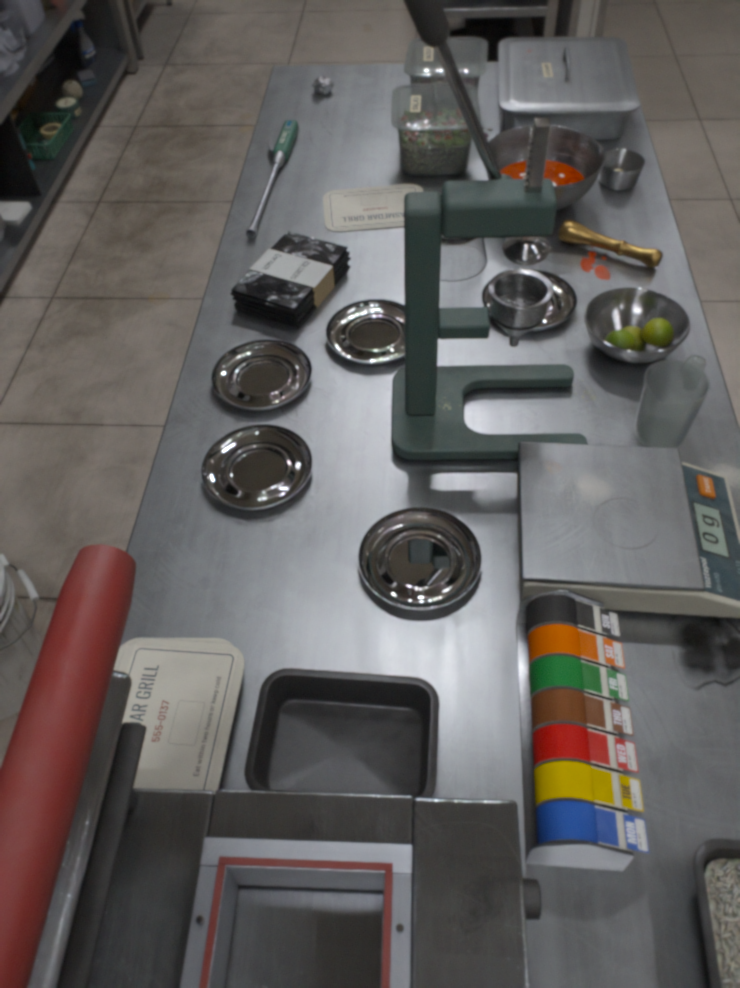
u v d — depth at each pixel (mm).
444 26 772
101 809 433
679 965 711
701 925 729
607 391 1159
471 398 1162
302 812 671
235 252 1413
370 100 1743
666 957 715
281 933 663
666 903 742
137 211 3126
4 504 2228
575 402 1148
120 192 3218
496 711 864
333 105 1736
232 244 1428
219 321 1296
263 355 1236
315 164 1587
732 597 897
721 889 716
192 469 1099
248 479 1082
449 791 813
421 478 1072
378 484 1068
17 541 2145
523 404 1150
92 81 3585
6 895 264
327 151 1616
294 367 1215
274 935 662
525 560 900
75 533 2154
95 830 431
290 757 840
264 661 913
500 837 652
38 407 2464
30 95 3544
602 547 907
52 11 3183
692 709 856
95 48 3840
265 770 826
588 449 999
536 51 1697
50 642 323
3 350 2639
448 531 1014
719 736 837
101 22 3752
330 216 1467
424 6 755
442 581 959
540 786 759
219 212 3098
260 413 1161
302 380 1199
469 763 830
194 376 1217
